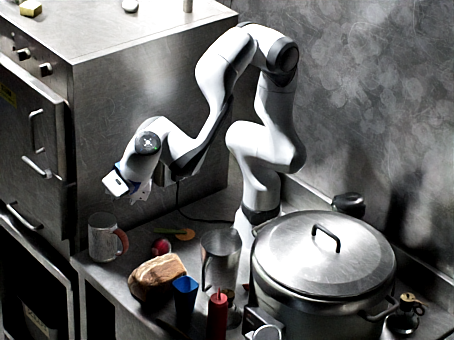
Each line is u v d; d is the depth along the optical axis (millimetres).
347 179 2996
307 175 3139
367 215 2979
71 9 2922
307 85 2995
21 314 3713
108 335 3616
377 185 2901
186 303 2698
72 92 2683
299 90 3032
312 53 2930
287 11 2955
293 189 3182
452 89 2558
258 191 2900
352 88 2847
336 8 2789
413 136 2721
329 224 2669
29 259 3989
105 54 2692
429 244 2813
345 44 2809
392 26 2647
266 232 2643
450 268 2780
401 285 2901
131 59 2764
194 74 2960
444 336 2736
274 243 2594
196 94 3007
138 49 2763
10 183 3124
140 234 3039
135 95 2840
